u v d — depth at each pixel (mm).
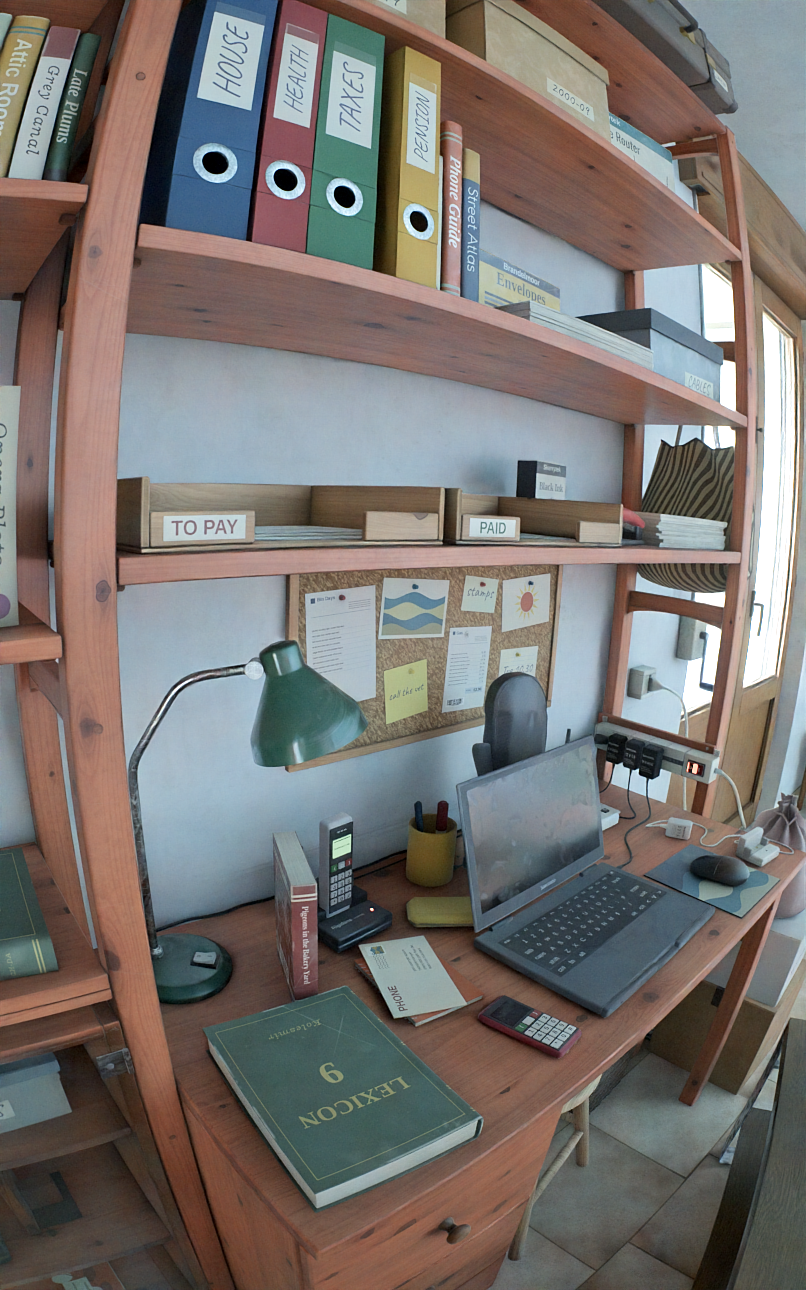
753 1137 1006
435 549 695
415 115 568
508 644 1271
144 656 843
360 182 552
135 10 358
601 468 1379
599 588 1448
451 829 1105
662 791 1875
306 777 1045
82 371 440
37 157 406
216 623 900
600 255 1214
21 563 677
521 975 844
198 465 837
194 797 926
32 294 610
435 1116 557
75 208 410
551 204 996
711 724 1302
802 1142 727
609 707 1502
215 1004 759
